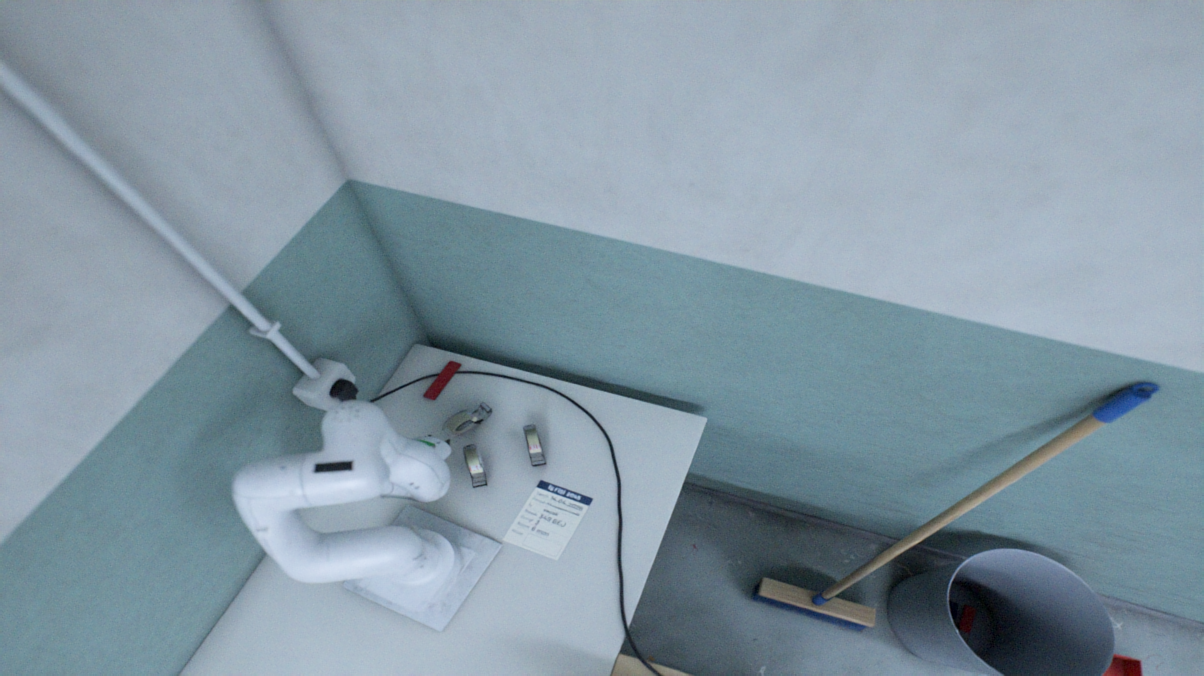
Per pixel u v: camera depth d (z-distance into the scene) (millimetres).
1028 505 1397
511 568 1168
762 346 1080
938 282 803
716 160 719
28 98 502
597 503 1240
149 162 644
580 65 650
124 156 617
